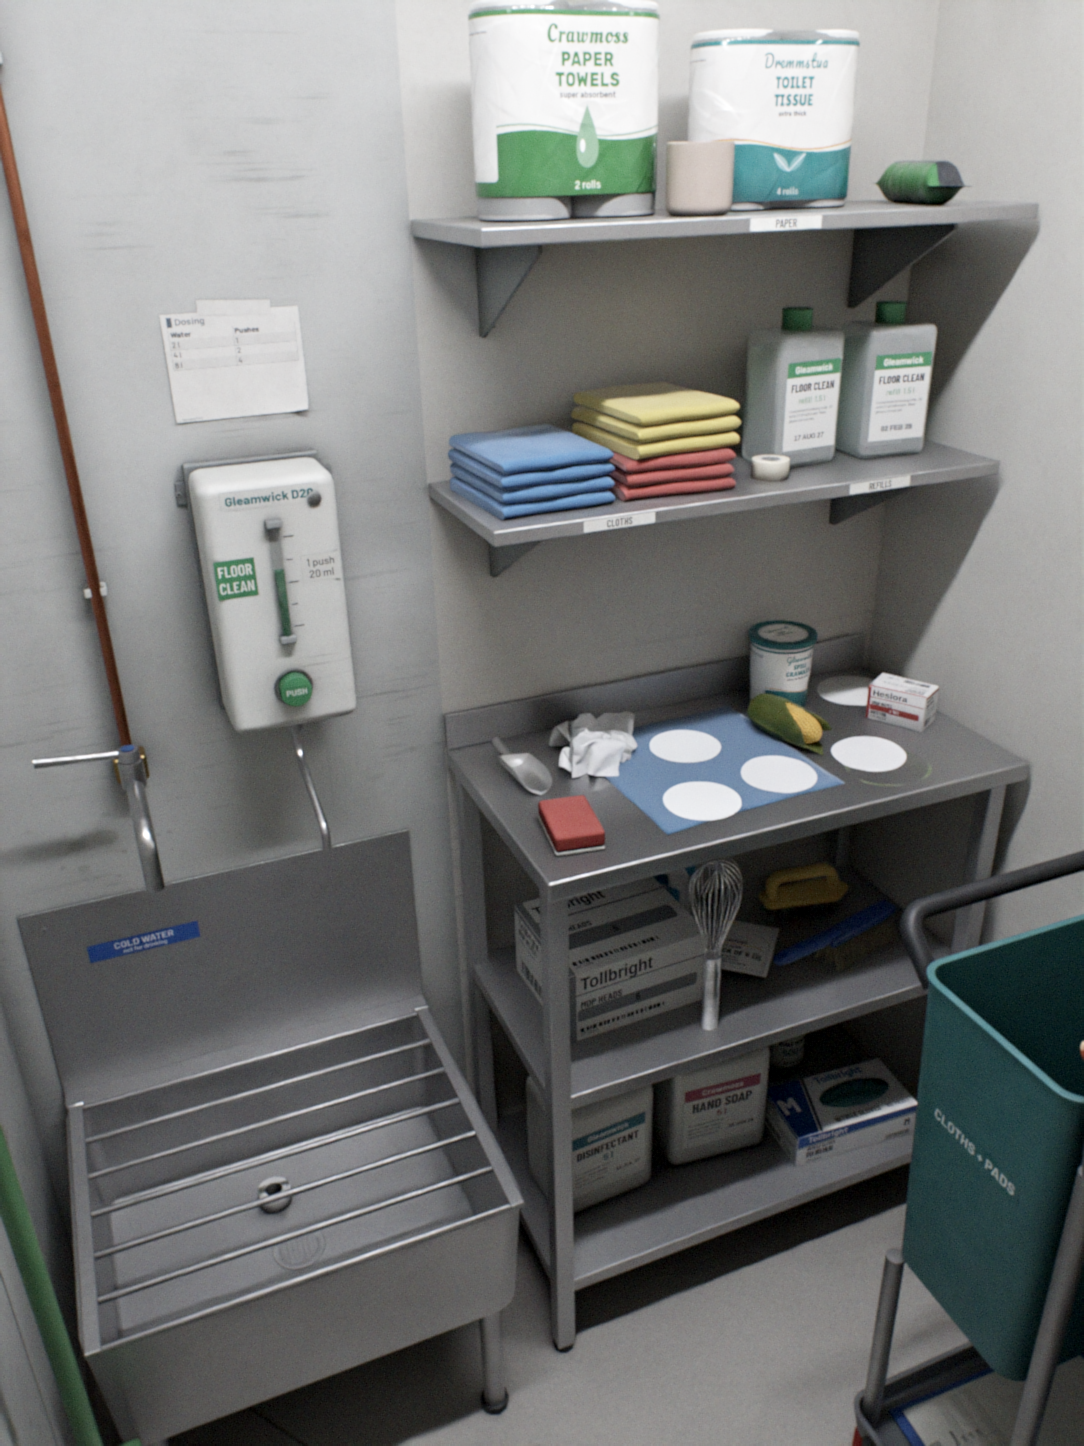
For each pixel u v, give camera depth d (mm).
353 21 1375
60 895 1672
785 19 1573
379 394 1562
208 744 1667
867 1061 2155
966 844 1935
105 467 1466
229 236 1416
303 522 1465
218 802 1709
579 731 1772
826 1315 1940
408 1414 1803
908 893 2110
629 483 1505
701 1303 1966
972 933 1865
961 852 1951
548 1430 1776
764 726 1813
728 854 1571
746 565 1905
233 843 1746
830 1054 2271
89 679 1565
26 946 1679
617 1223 1923
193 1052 1863
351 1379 1857
